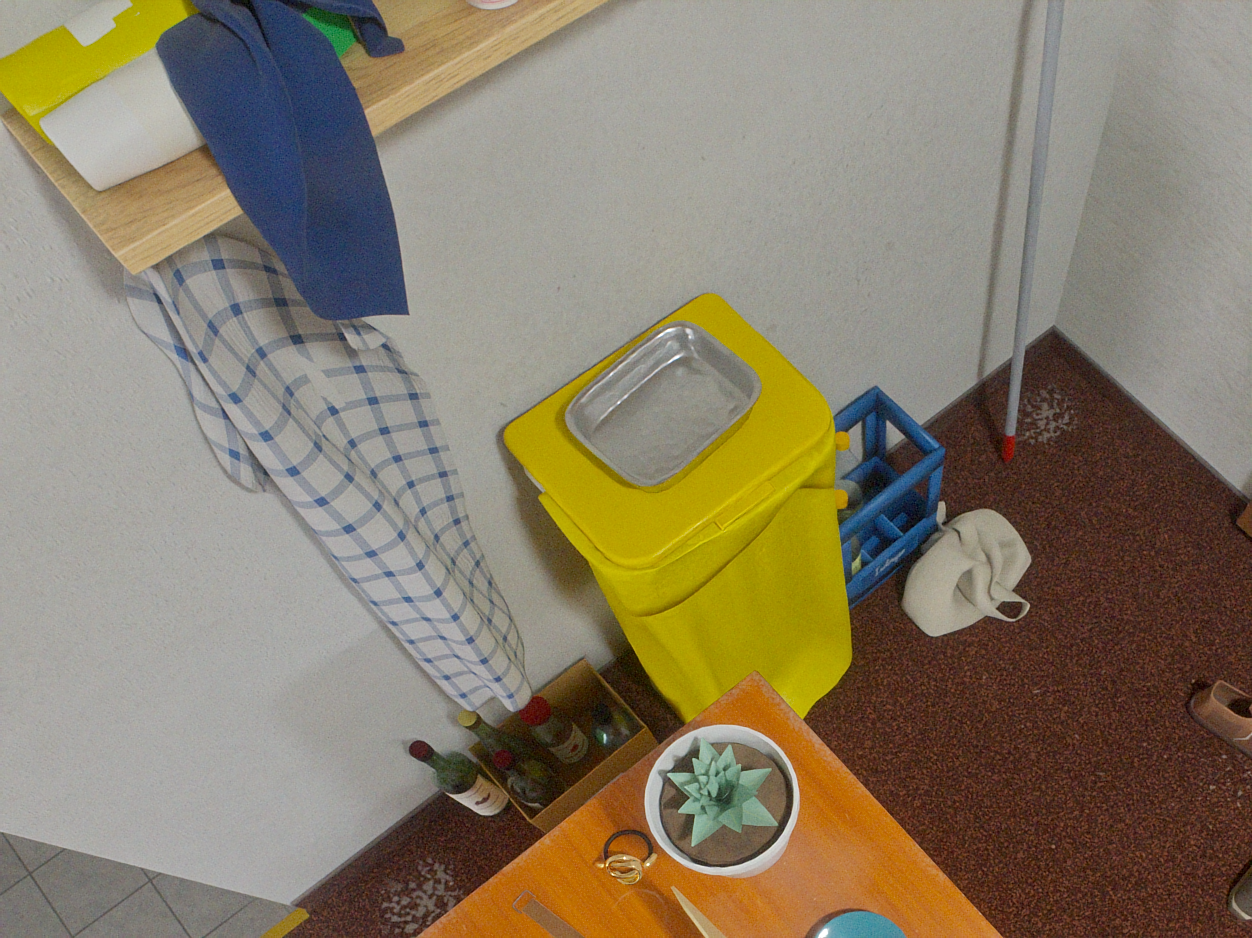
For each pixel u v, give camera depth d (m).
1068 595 1.870
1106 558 1.895
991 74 1.275
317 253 0.686
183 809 1.258
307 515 0.961
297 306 0.858
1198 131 1.429
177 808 1.248
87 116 0.577
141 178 0.621
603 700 1.781
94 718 1.051
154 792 1.198
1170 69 1.397
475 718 1.421
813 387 1.141
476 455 1.149
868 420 1.697
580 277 1.059
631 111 0.950
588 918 0.873
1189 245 1.580
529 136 0.897
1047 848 1.728
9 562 0.859
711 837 0.787
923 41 1.148
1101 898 1.705
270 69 0.593
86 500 0.865
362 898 1.672
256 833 1.404
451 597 1.140
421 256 0.912
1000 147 1.407
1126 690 1.817
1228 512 1.931
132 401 0.829
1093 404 1.995
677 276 1.157
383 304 0.743
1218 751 1.788
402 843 1.700
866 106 1.163
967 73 1.242
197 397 0.833
